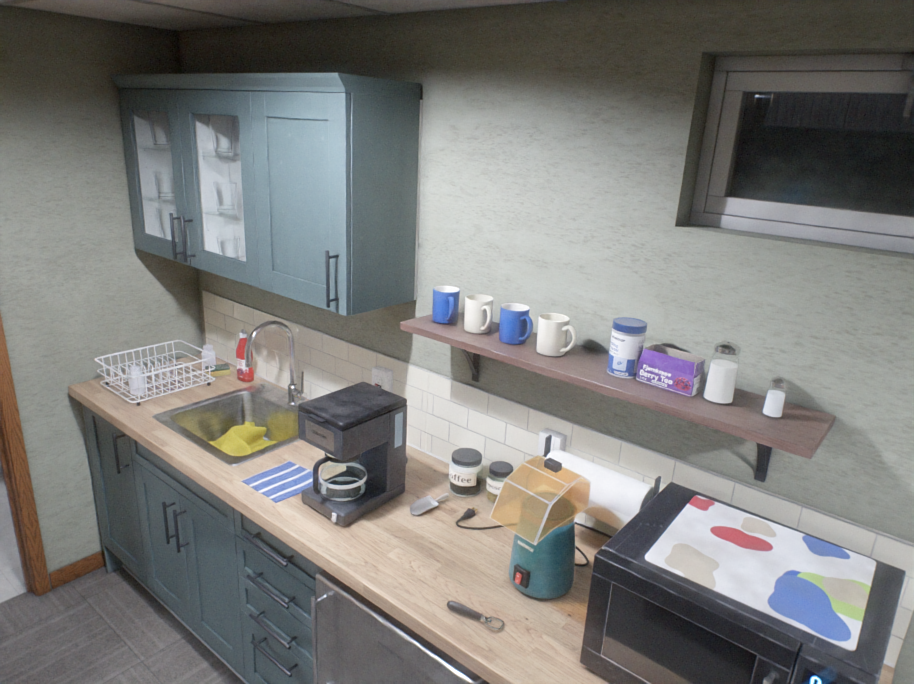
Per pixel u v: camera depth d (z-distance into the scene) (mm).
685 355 1497
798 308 1400
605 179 1616
